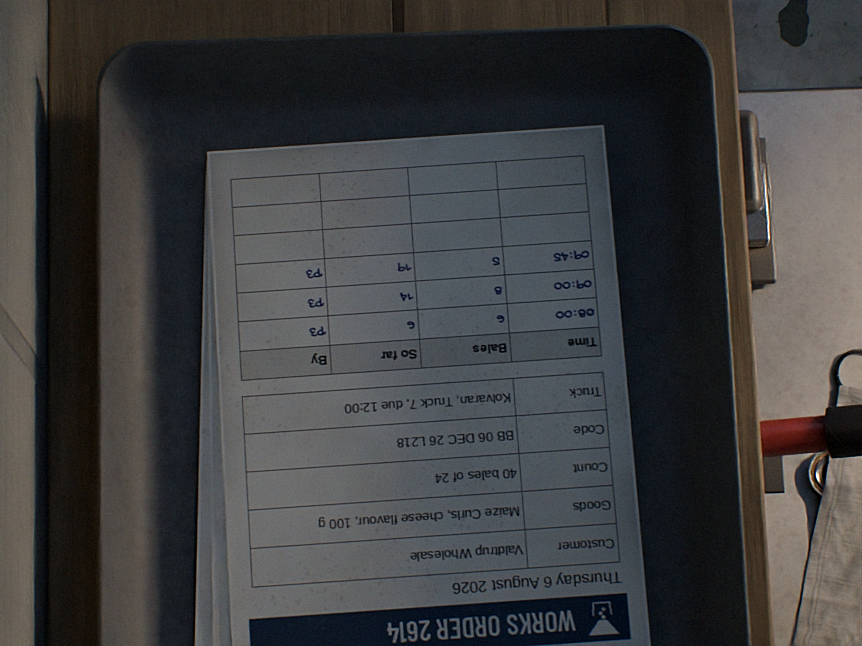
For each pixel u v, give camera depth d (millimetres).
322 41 902
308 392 895
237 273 905
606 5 935
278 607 876
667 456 892
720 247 882
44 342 901
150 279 908
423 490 886
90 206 918
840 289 1466
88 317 908
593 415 892
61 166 922
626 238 912
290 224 910
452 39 903
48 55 934
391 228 909
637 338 903
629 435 890
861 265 1469
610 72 921
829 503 1428
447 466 888
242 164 915
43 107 918
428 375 896
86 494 893
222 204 912
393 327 900
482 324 900
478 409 893
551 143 916
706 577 877
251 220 910
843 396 1445
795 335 1459
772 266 1457
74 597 884
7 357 818
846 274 1468
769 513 1435
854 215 1476
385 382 895
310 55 909
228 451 890
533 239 908
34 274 883
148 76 914
